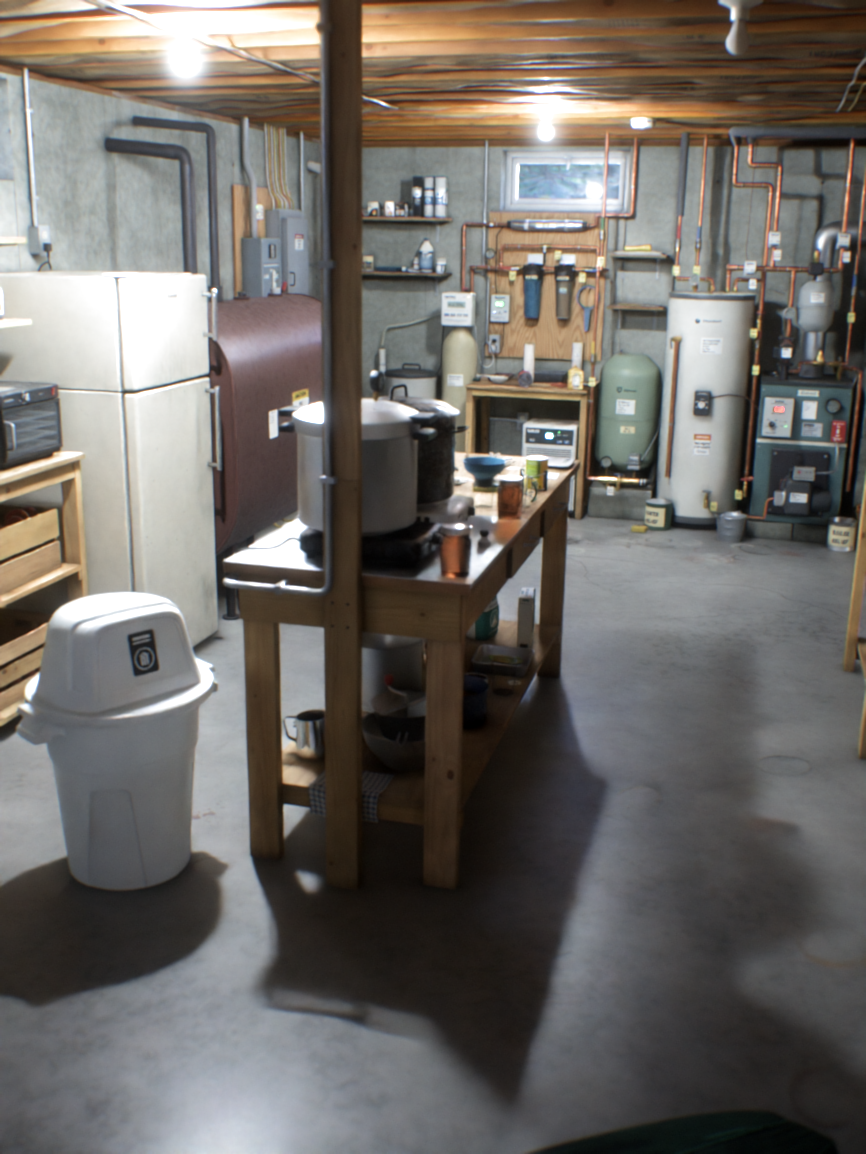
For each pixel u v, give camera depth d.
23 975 2.709
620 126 6.380
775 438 6.753
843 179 6.876
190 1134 2.233
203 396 4.673
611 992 2.685
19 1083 2.359
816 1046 2.508
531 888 3.118
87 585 4.364
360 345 2.729
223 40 3.943
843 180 6.877
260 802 3.202
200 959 2.785
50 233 4.668
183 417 4.525
